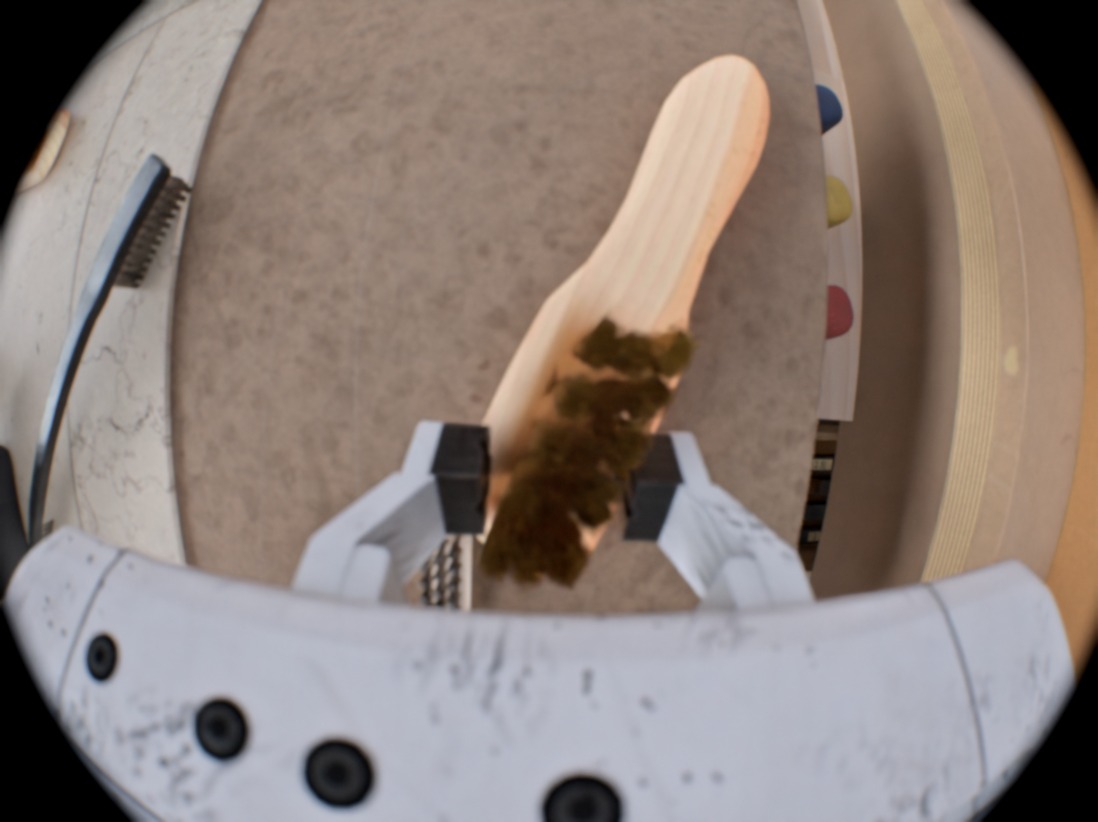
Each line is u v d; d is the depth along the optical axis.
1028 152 0.115
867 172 0.301
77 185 0.088
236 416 0.109
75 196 0.089
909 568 0.253
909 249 0.265
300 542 0.114
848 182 0.315
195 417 0.108
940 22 0.115
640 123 0.107
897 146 0.256
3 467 0.088
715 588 0.067
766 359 0.117
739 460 0.120
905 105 0.232
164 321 0.100
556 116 0.105
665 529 0.087
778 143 0.110
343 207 0.104
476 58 0.101
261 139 0.099
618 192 0.109
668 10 0.102
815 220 0.113
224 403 0.108
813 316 0.116
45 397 0.097
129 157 0.091
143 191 0.076
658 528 0.088
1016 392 0.134
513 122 0.105
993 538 0.140
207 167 0.098
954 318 0.225
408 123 0.103
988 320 0.151
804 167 0.111
